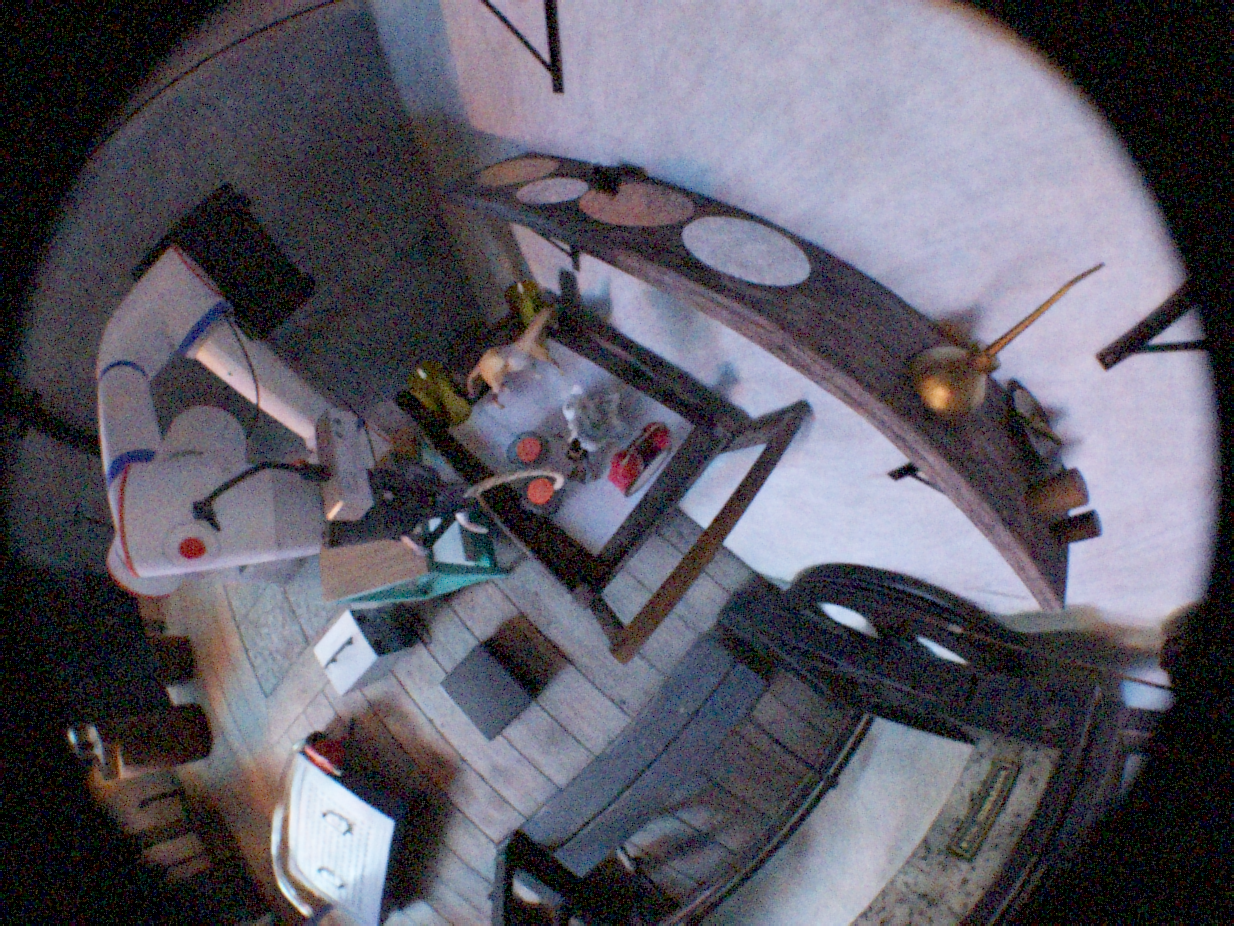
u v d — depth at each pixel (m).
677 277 0.222
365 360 0.868
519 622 1.061
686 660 0.950
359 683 0.801
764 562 0.998
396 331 0.896
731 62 0.153
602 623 0.360
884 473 0.394
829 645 0.602
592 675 0.989
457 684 0.894
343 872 0.460
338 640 0.815
